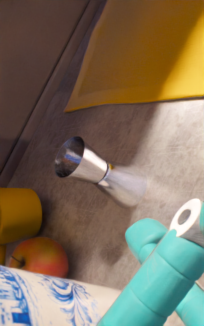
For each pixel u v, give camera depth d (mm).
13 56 506
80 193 396
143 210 315
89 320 206
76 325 195
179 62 356
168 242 90
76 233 372
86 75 492
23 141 548
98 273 325
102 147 401
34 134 550
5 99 515
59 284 226
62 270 334
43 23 521
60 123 500
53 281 227
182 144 313
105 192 316
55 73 553
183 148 310
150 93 368
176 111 336
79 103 472
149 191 319
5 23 488
